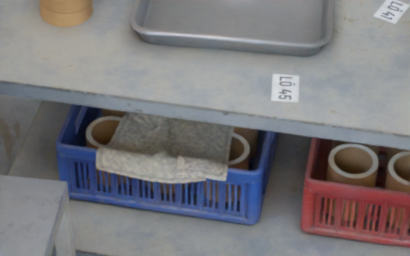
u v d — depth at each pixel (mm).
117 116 2260
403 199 2036
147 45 1932
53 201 1820
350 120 1793
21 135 2711
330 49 1930
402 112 1809
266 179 2236
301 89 1849
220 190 2123
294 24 1980
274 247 2133
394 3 2033
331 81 1865
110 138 2262
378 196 2044
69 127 2178
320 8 2017
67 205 1874
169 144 2145
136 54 1913
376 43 1944
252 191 2099
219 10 2008
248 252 2123
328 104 1821
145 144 2167
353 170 2195
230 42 1904
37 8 2011
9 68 1883
